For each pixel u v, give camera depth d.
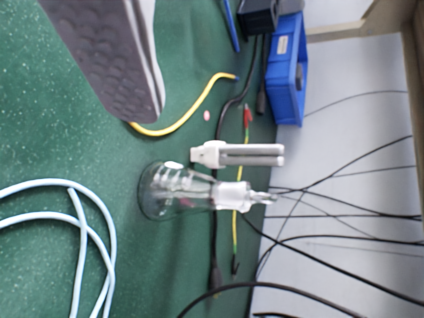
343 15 1.116
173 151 0.348
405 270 0.641
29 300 0.189
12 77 0.177
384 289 0.298
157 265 0.321
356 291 0.653
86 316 0.232
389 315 0.611
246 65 0.599
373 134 0.828
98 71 0.070
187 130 0.378
